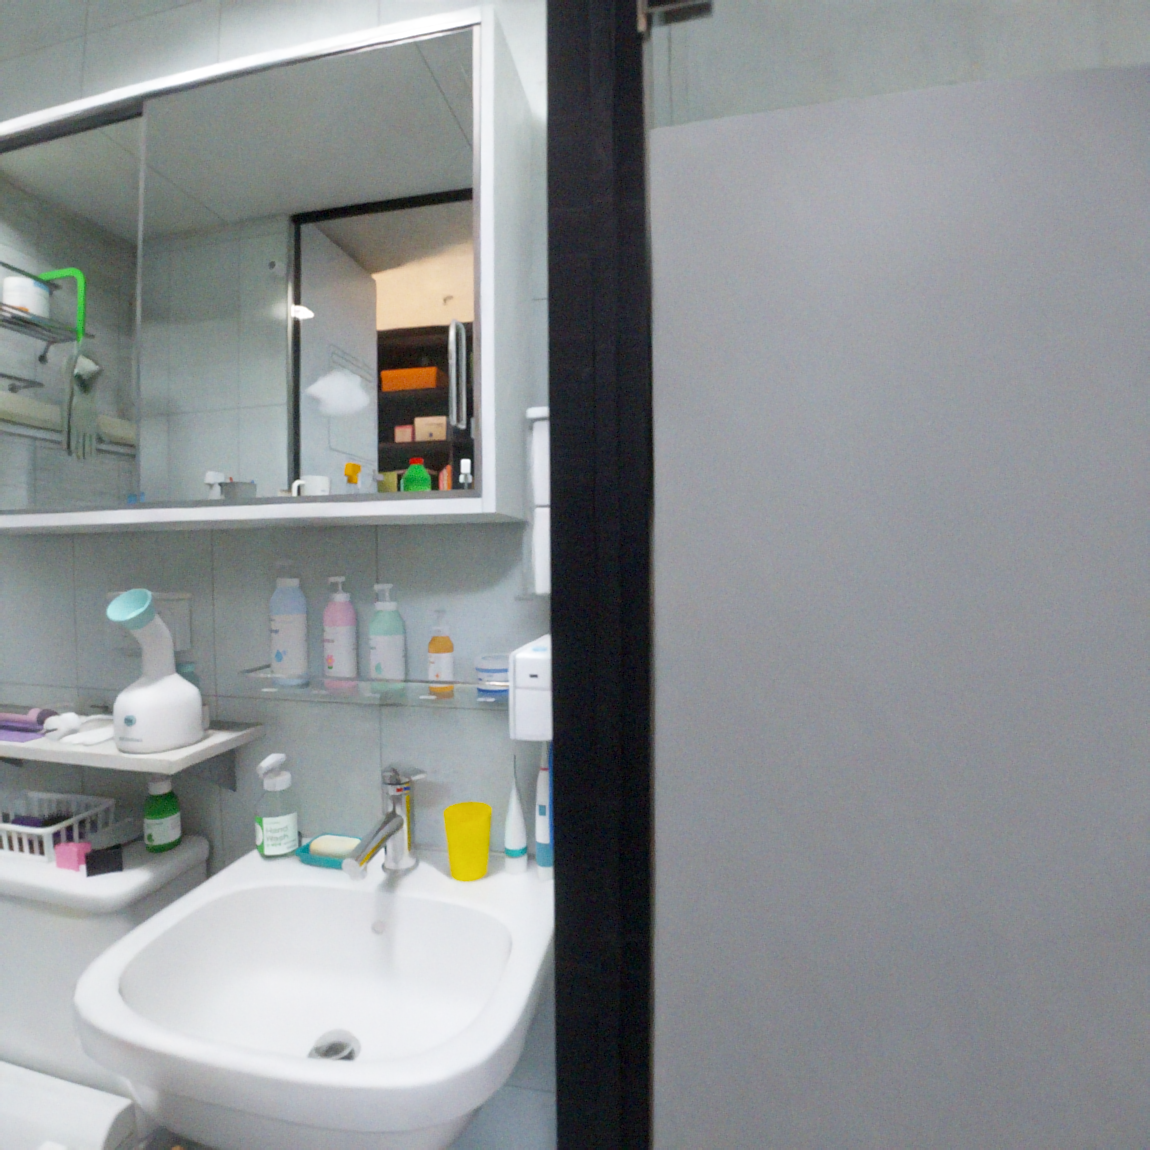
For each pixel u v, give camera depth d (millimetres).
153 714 792
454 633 891
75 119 805
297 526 914
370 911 785
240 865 843
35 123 803
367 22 896
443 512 699
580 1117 532
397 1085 481
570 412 519
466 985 742
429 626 898
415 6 881
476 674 886
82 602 1018
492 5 675
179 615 951
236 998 741
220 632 966
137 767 777
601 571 505
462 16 682
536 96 850
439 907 766
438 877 818
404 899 777
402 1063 502
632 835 518
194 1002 702
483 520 824
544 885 797
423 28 692
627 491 512
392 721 912
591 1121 531
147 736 788
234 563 958
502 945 714
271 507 741
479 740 887
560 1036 534
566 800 528
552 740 529
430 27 689
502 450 715
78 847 847
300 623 866
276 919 794
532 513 857
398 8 886
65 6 1007
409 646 904
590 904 526
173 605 948
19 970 821
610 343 500
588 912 526
